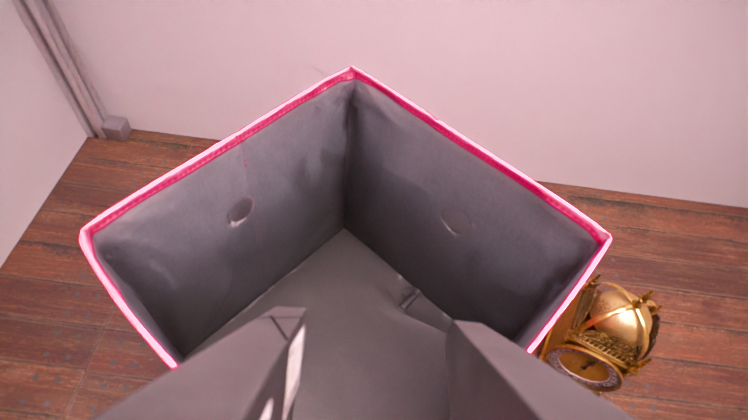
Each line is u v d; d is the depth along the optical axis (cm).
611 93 60.4
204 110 69.8
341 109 46.7
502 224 42.1
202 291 46.0
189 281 43.6
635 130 64.8
